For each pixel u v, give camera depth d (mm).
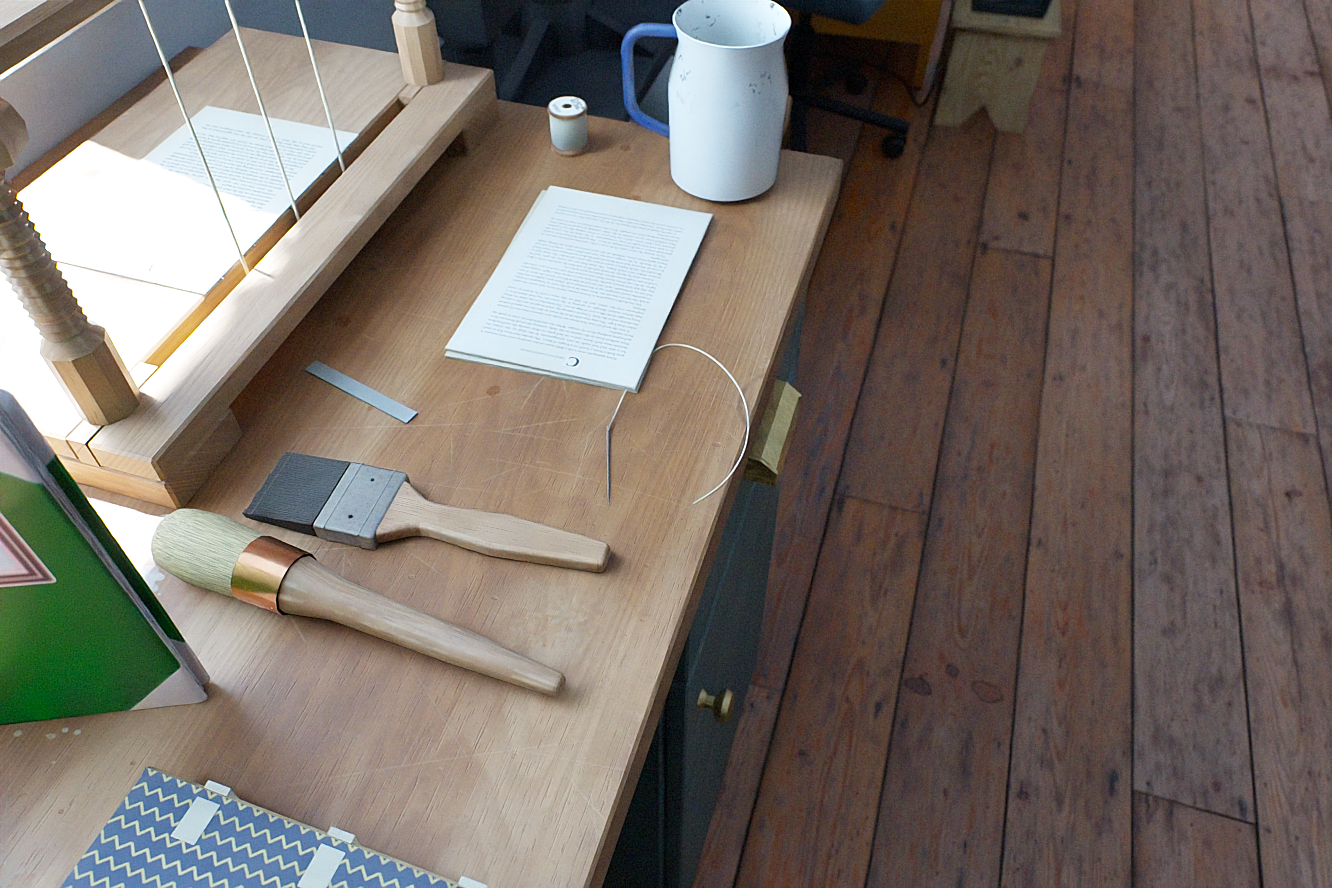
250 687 513
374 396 650
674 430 634
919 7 2533
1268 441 1850
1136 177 2421
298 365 671
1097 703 1495
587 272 732
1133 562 1669
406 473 609
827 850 1347
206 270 661
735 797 1395
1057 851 1349
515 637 533
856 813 1381
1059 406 1906
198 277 656
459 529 566
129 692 489
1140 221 2302
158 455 558
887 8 2553
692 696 781
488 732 497
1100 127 2572
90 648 456
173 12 955
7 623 434
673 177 811
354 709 505
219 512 588
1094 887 1319
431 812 471
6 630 438
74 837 462
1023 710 1486
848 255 2211
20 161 833
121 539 575
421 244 760
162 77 924
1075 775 1420
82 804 472
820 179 822
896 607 1603
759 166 777
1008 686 1512
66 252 672
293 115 795
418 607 545
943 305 2100
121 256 670
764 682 1513
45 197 718
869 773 1419
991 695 1502
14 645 447
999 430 1863
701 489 602
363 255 751
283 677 517
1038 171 2436
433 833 464
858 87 2638
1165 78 2741
